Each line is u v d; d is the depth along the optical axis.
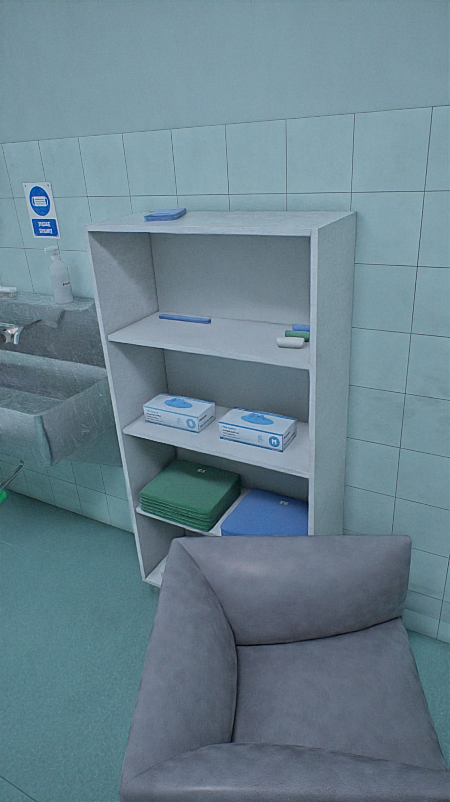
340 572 1.462
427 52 1.314
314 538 1.516
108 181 1.915
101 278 1.727
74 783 1.651
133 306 1.891
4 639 2.161
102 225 1.602
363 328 1.675
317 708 1.295
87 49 1.753
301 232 1.313
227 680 1.266
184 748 1.065
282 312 1.777
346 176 1.516
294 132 1.536
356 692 1.332
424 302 1.553
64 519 2.846
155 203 1.857
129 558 2.544
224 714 1.205
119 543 2.646
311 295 1.367
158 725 1.064
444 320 1.546
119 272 1.797
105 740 1.766
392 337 1.641
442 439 1.698
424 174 1.418
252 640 1.488
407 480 1.819
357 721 1.266
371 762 0.990
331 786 0.937
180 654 1.217
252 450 1.760
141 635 2.138
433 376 1.629
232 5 1.486
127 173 1.863
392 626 1.568
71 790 1.633
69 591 2.376
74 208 2.041
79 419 2.075
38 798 1.619
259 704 1.327
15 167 2.101
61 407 1.980
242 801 0.939
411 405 1.702
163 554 2.351
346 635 1.524
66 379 2.419
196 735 1.102
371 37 1.358
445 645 2.012
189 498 1.986
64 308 2.083
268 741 1.249
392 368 1.682
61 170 1.997
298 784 0.943
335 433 1.725
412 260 1.522
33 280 2.312
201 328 1.801
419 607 2.016
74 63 1.798
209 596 1.428
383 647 1.474
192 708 1.132
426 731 1.283
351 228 1.517
